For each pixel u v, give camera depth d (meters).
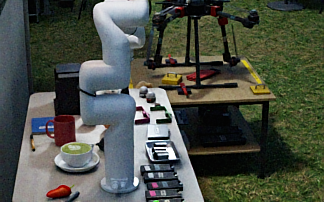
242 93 3.728
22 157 2.515
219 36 6.680
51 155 2.521
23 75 4.612
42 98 3.090
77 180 2.325
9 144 3.613
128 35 2.500
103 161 2.456
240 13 7.509
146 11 2.149
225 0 3.876
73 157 2.366
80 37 6.830
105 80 2.129
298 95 5.066
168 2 3.854
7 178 3.450
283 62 5.836
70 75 2.843
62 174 2.372
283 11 7.594
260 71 5.631
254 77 3.969
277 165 3.987
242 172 3.924
